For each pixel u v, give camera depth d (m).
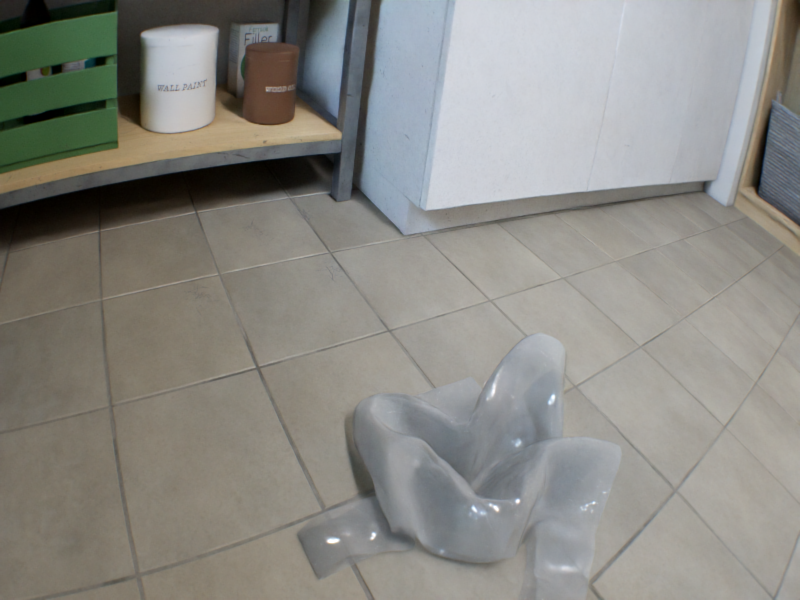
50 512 0.374
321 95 1.174
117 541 0.380
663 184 1.490
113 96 0.705
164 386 0.546
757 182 1.790
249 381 0.585
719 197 1.676
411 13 0.825
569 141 1.027
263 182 1.027
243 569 0.399
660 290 0.965
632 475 0.558
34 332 0.551
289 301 0.723
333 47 1.092
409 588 0.418
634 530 0.492
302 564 0.417
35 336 0.546
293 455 0.514
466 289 0.832
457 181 0.890
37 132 0.640
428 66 0.808
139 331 0.608
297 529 0.445
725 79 1.408
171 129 0.825
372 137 0.994
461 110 0.827
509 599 0.419
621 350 0.768
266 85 0.887
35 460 0.410
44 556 0.337
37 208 0.800
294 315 0.700
